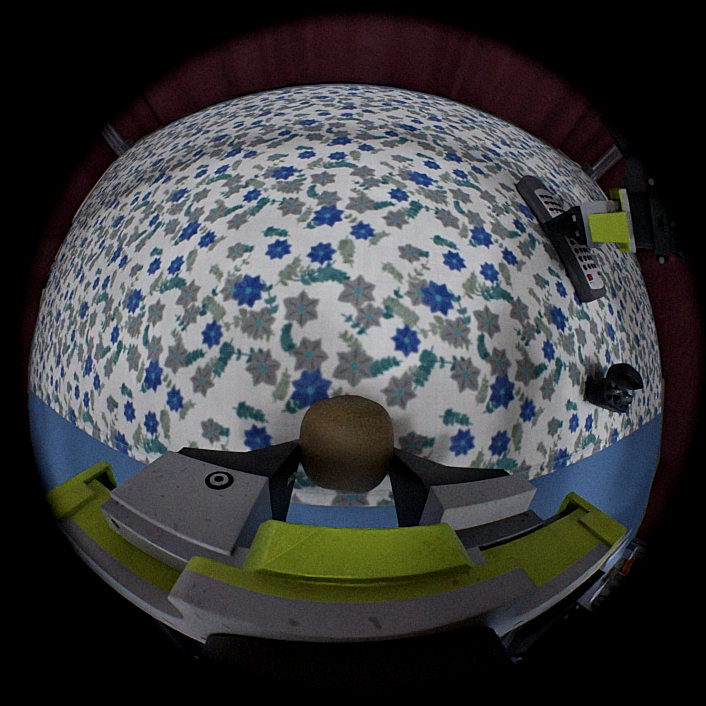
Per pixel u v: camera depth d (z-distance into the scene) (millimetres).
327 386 127
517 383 135
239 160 155
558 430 132
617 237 67
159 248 134
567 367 141
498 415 130
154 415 114
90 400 106
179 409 117
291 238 140
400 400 128
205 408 119
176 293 129
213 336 126
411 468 76
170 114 168
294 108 181
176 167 153
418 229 148
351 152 162
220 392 121
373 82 211
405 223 148
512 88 152
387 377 130
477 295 143
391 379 130
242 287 132
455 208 156
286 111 179
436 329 136
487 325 140
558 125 181
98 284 123
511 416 131
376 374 129
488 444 127
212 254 135
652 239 54
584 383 140
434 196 157
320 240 141
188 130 173
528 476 124
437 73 177
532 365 138
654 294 180
